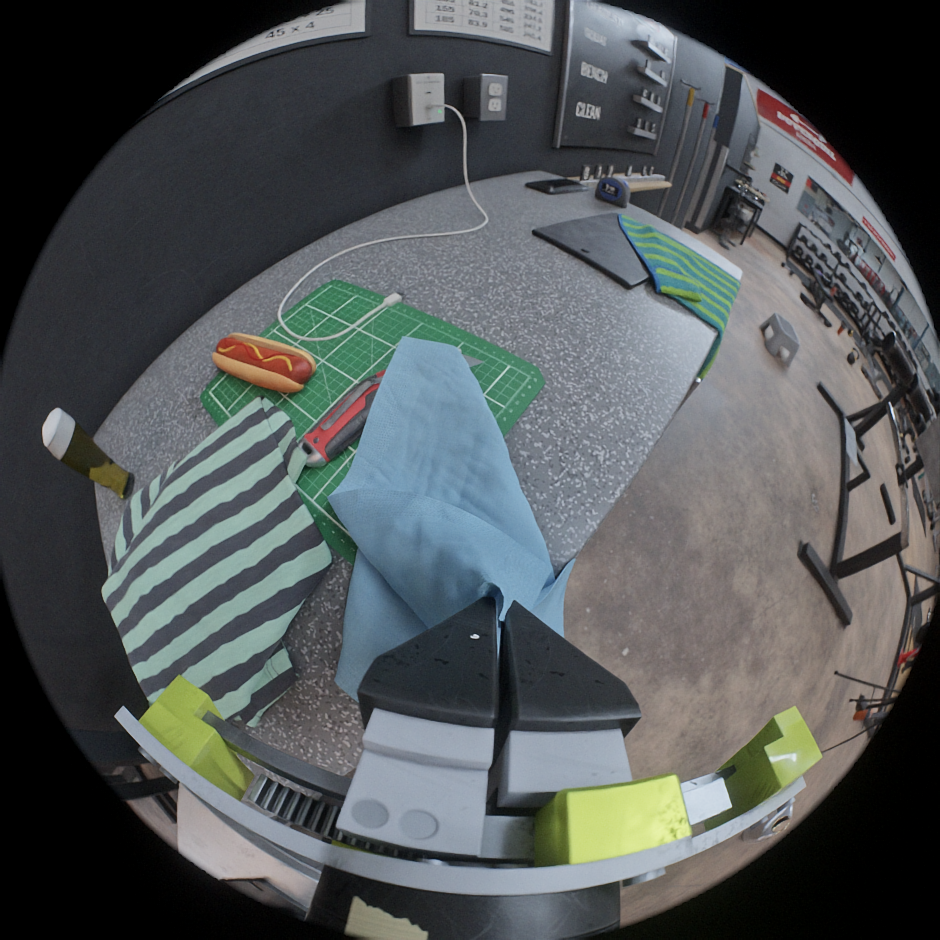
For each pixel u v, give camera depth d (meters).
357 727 0.168
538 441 0.261
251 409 0.249
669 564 1.089
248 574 0.193
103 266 0.149
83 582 0.299
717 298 0.376
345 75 0.184
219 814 0.091
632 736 0.814
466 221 0.429
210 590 0.179
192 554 0.189
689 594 1.035
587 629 1.000
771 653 0.881
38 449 0.149
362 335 0.307
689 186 1.385
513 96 0.370
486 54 0.238
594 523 0.233
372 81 0.219
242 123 0.162
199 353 0.313
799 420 1.428
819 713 0.629
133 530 0.203
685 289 0.347
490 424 0.245
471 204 0.466
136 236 0.170
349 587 0.198
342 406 0.242
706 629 0.970
